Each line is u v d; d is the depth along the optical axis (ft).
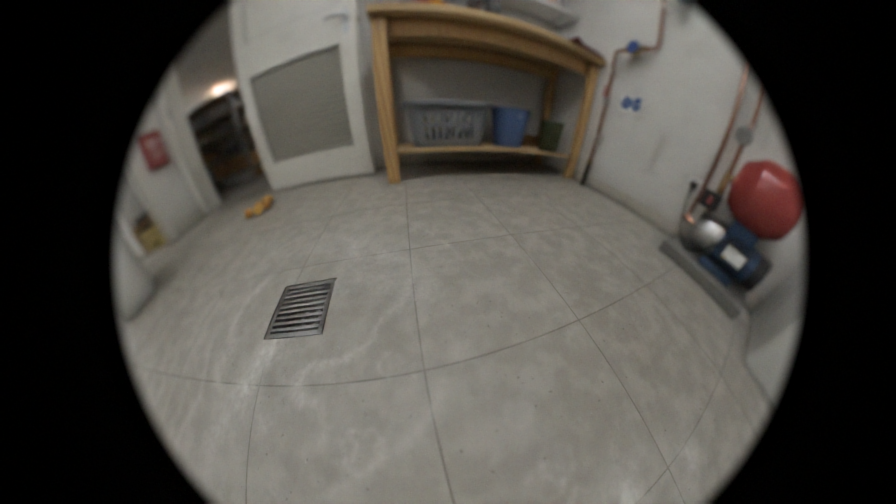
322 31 1.548
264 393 0.609
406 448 0.575
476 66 3.159
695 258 1.440
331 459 0.476
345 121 2.895
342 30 1.646
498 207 2.394
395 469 0.499
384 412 0.686
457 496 0.430
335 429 0.584
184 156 1.689
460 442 0.609
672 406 0.550
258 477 0.282
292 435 0.503
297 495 0.300
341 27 1.605
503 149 3.236
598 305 1.178
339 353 0.884
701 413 0.436
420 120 2.715
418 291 1.269
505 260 1.553
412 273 1.405
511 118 3.105
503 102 3.880
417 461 0.536
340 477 0.425
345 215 2.176
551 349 0.949
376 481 0.446
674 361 0.754
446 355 0.930
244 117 4.485
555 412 0.687
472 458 0.555
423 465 0.525
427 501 0.408
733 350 0.626
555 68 3.115
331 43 1.766
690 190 1.604
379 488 0.425
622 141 2.596
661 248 1.776
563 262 1.552
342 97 2.553
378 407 0.700
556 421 0.653
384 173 3.773
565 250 1.695
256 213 2.314
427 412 0.705
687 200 1.736
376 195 2.698
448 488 0.455
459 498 0.423
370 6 1.113
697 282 1.305
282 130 2.606
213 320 0.833
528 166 4.748
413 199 2.546
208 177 2.685
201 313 0.838
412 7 1.267
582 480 0.422
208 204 2.818
